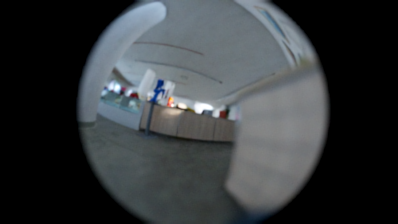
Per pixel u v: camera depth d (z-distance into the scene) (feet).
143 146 2.935
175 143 5.254
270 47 5.446
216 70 14.304
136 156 1.862
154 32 5.825
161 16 3.165
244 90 1.543
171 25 5.303
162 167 1.956
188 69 15.263
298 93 0.453
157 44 8.242
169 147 4.117
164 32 6.237
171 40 7.869
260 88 1.153
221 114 9.122
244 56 9.049
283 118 0.663
